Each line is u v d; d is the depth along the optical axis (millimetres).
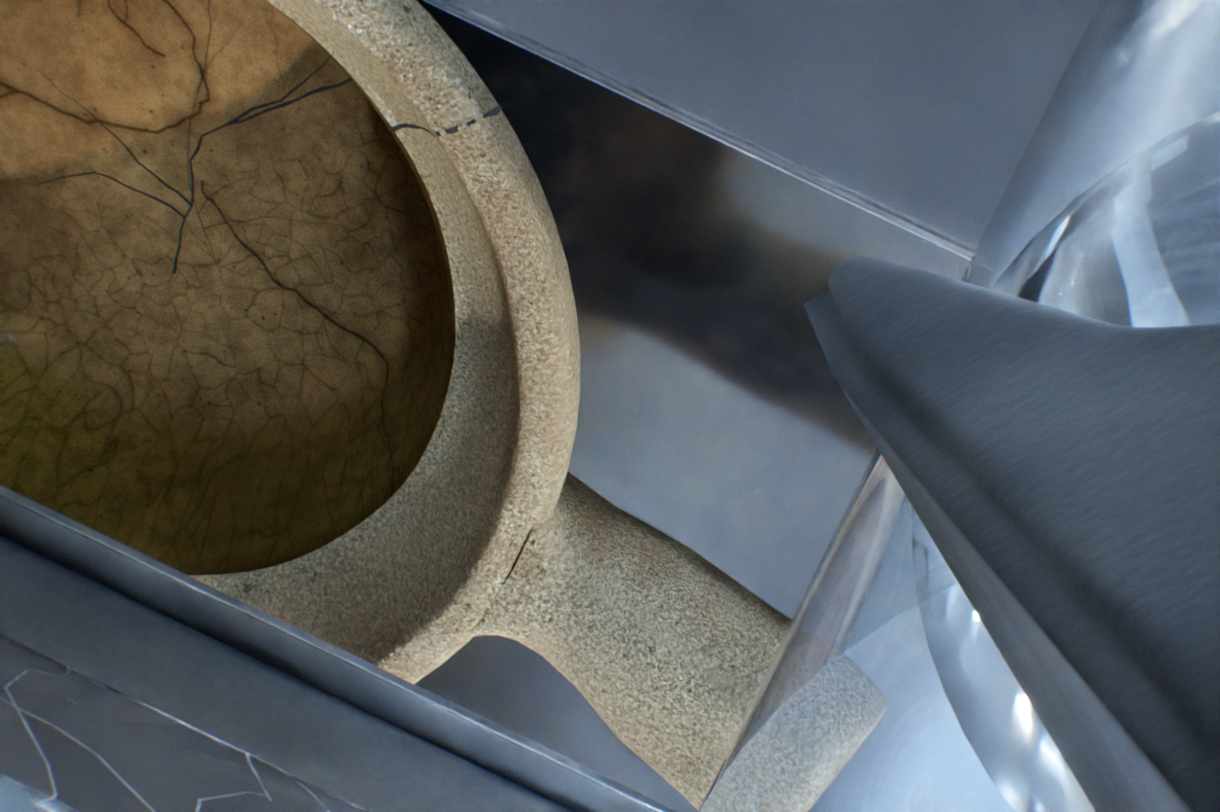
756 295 777
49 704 411
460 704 867
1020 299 97
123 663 459
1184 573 68
